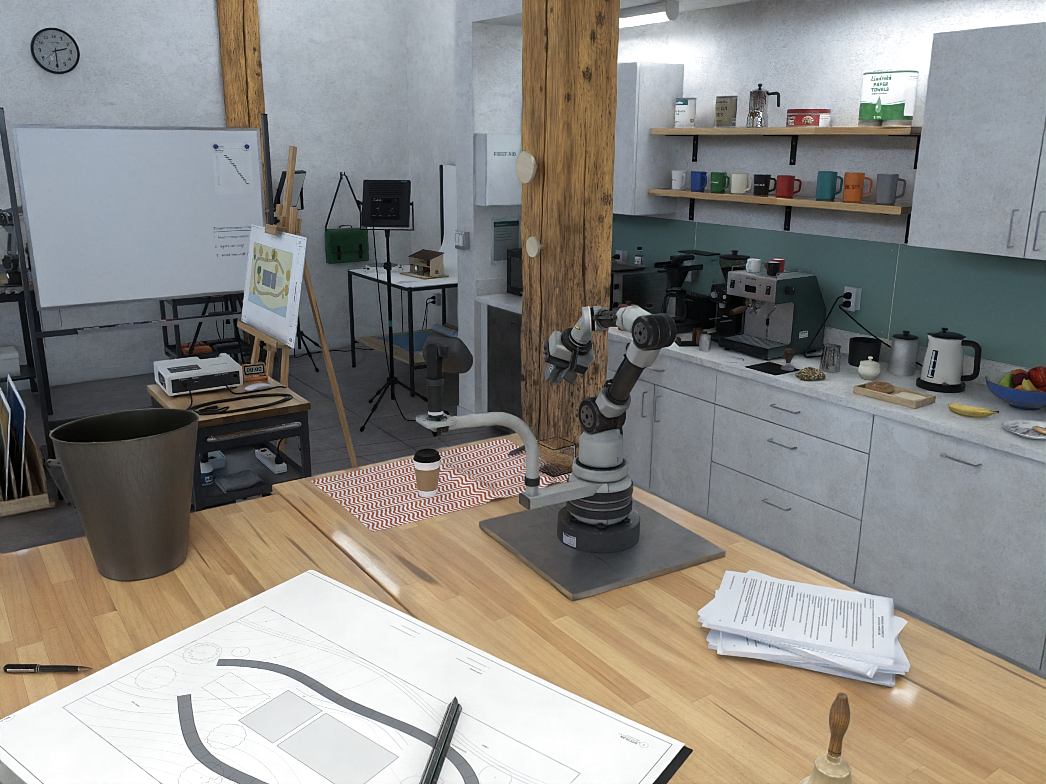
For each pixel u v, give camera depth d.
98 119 6.454
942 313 3.748
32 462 4.763
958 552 3.167
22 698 1.388
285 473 3.717
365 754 1.236
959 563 3.170
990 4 3.410
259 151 5.024
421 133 7.652
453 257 7.252
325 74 7.314
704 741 1.299
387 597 1.698
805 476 3.680
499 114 5.401
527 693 1.385
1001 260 3.515
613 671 1.468
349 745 1.251
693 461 4.216
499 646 1.537
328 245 7.568
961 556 3.160
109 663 1.481
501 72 5.344
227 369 3.659
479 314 5.645
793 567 1.830
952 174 3.290
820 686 1.432
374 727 1.290
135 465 1.683
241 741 1.246
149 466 1.699
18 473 4.466
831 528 3.609
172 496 1.751
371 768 1.211
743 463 3.954
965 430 3.057
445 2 7.031
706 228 4.776
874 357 3.873
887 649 1.450
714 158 4.659
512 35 5.330
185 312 7.106
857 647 1.455
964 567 3.157
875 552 3.453
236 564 1.825
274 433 3.487
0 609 1.647
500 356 5.494
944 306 3.737
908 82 3.567
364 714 1.316
